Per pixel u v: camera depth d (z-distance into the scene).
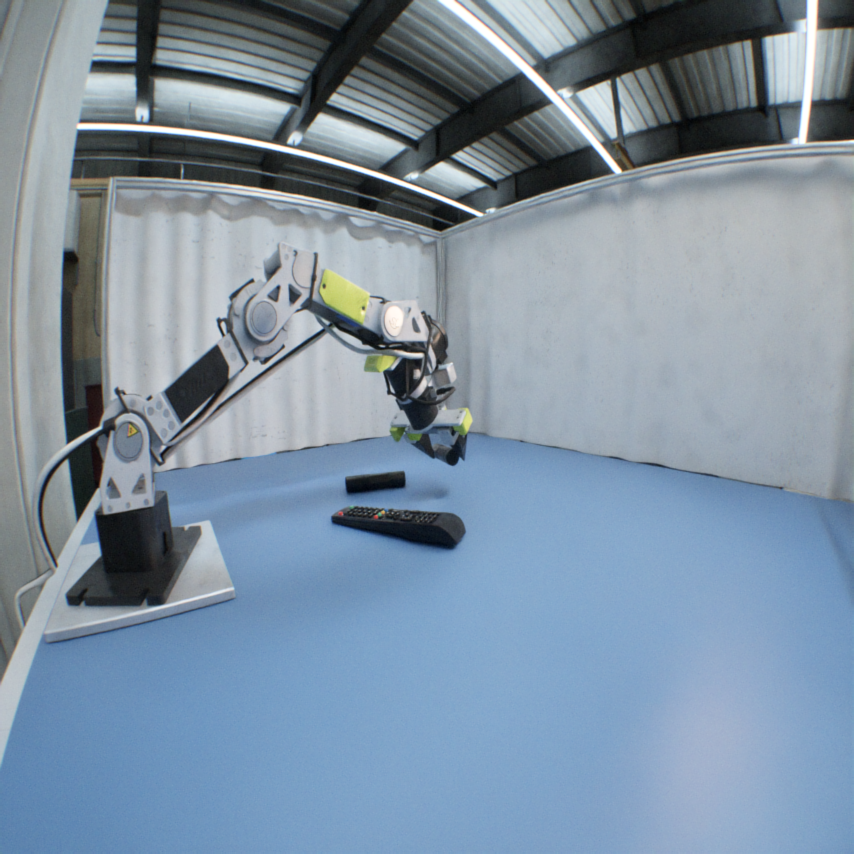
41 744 0.125
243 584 0.370
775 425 0.579
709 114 4.410
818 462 0.498
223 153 6.279
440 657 0.280
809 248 0.473
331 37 3.779
